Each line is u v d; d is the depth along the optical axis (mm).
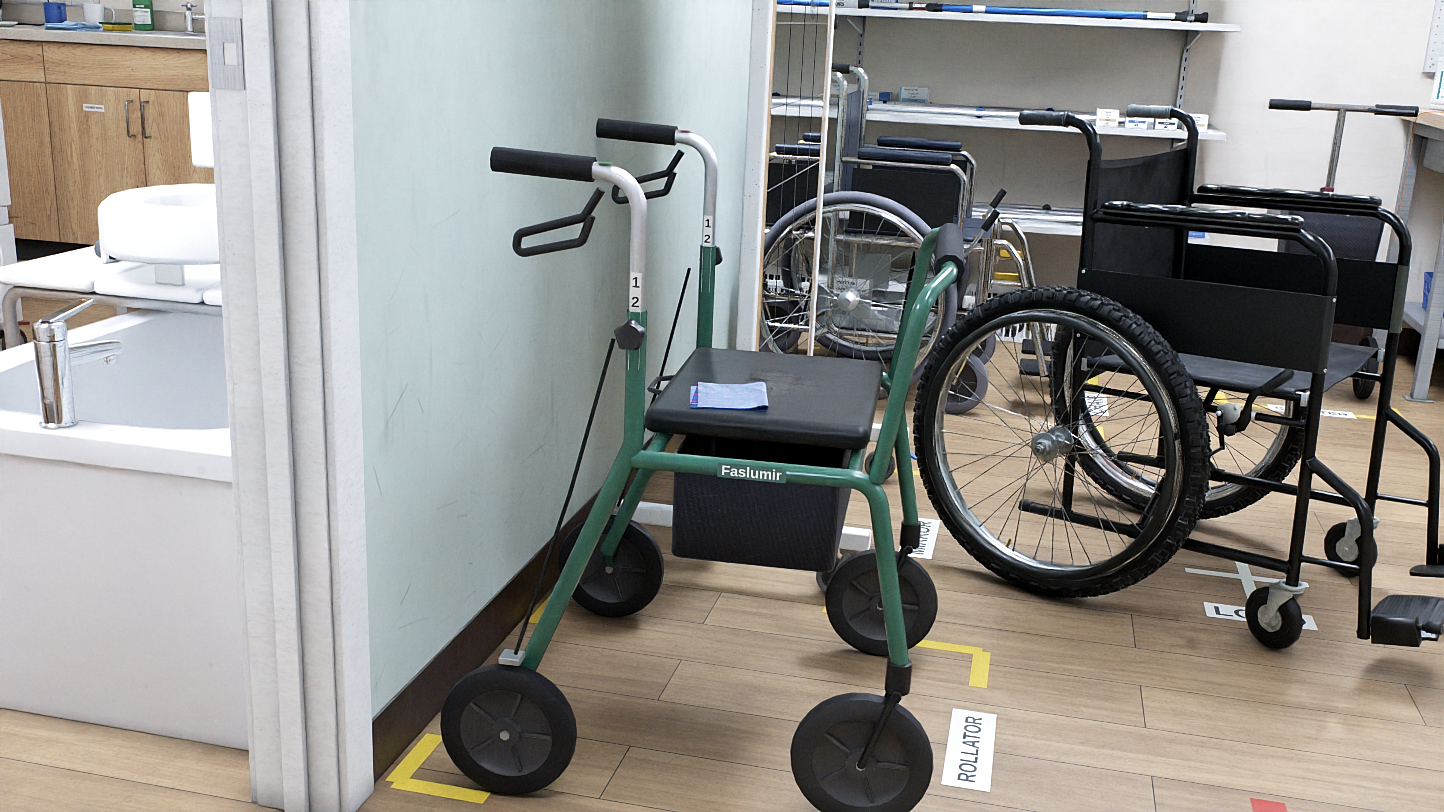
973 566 2836
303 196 1634
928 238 2194
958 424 3832
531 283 2378
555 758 1912
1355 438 3863
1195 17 4645
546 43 2327
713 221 2260
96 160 5253
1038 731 2184
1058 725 2206
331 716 1825
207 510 1933
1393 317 2704
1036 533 3035
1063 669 2399
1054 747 2138
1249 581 2818
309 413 1710
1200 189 2886
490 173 2150
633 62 2820
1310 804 2010
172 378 2739
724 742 2111
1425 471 3594
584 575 2515
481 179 2118
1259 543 3034
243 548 1787
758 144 2460
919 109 4689
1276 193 2789
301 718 1825
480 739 1934
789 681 2313
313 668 1811
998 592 2712
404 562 1991
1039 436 2622
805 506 1877
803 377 2079
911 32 5010
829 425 1849
